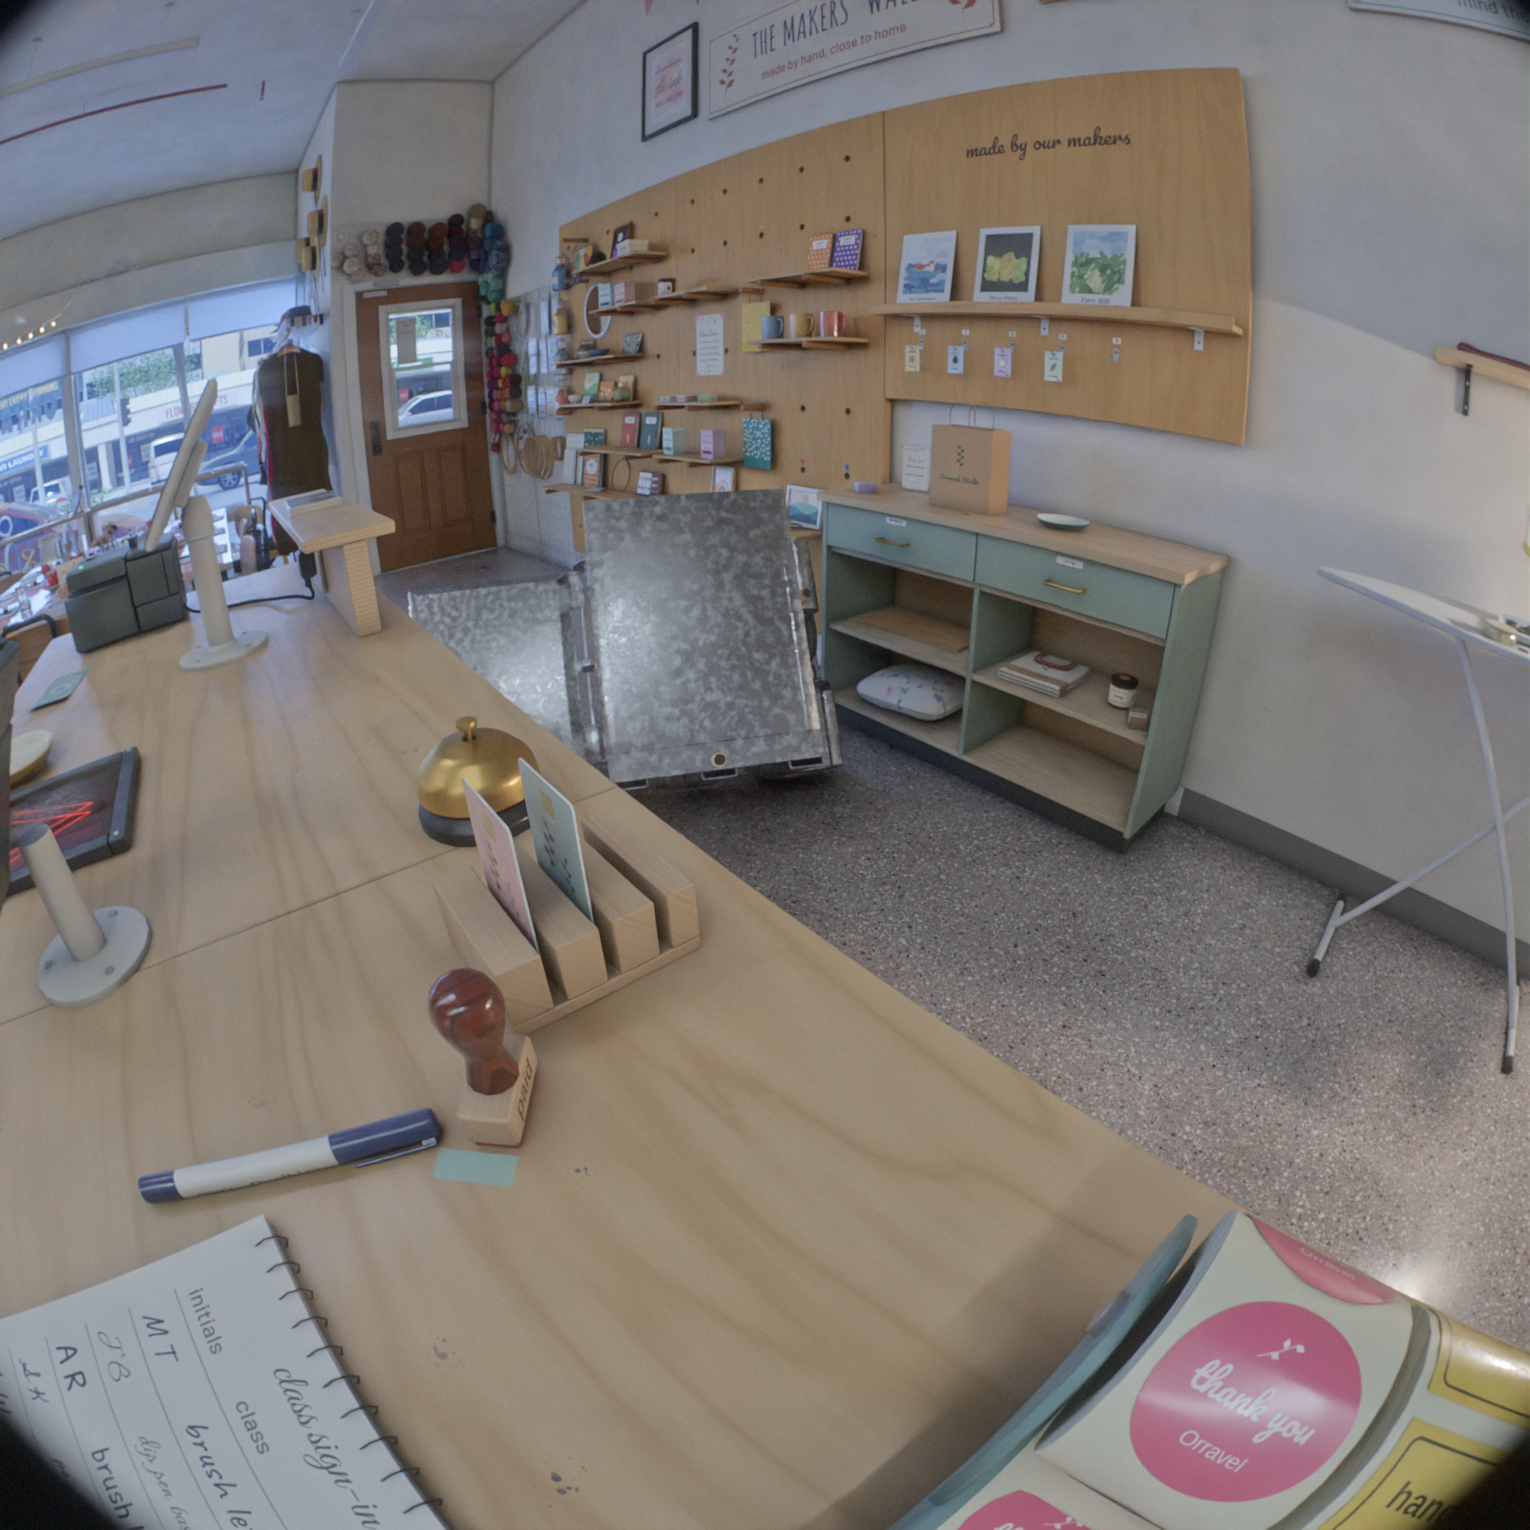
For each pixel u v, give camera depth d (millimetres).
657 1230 218
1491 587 1174
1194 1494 63
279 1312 156
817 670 2294
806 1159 247
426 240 4110
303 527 782
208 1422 107
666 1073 284
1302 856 1761
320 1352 147
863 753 2458
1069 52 1436
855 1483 133
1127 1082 1242
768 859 1947
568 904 320
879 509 2150
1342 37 856
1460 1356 56
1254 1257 95
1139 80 1306
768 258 2547
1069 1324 176
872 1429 150
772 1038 302
